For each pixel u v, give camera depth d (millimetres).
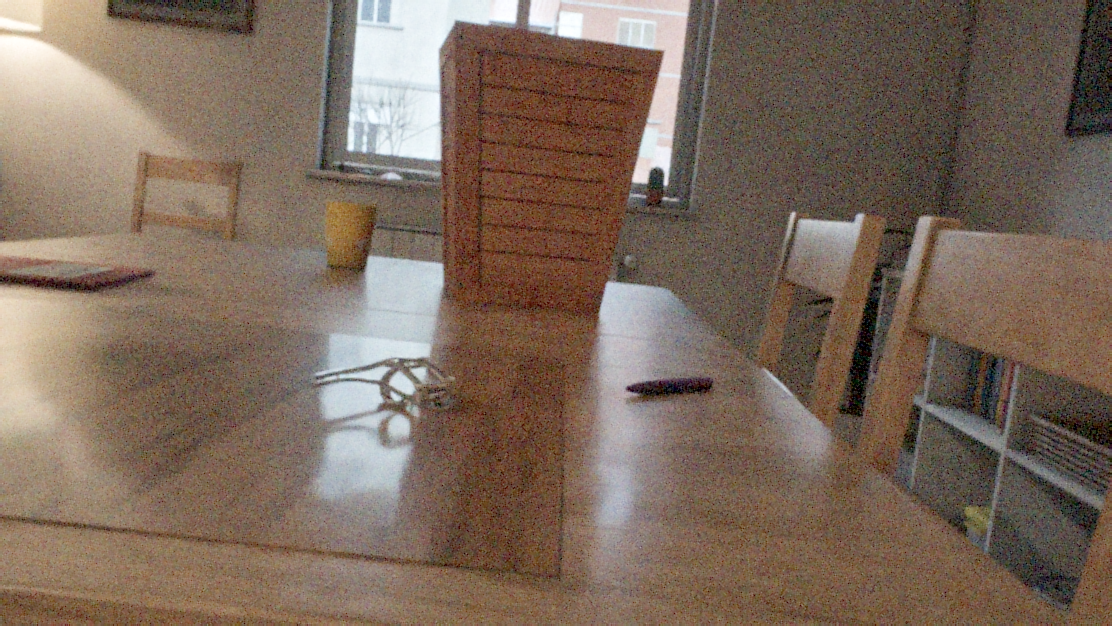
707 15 3827
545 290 1143
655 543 374
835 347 1056
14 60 3789
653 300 1414
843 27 3740
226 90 3795
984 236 744
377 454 451
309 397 551
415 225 3853
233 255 1396
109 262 1132
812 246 1270
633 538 377
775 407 682
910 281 857
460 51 1058
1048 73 3097
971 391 2698
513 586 318
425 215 3847
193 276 1085
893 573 370
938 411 2655
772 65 3761
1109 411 2233
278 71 3784
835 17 3736
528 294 1140
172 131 3817
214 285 1024
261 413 503
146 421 464
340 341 752
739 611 317
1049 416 2206
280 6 3753
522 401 604
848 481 500
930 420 2755
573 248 1141
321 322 847
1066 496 2259
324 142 3905
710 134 3796
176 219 3756
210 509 355
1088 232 2757
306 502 374
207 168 3749
